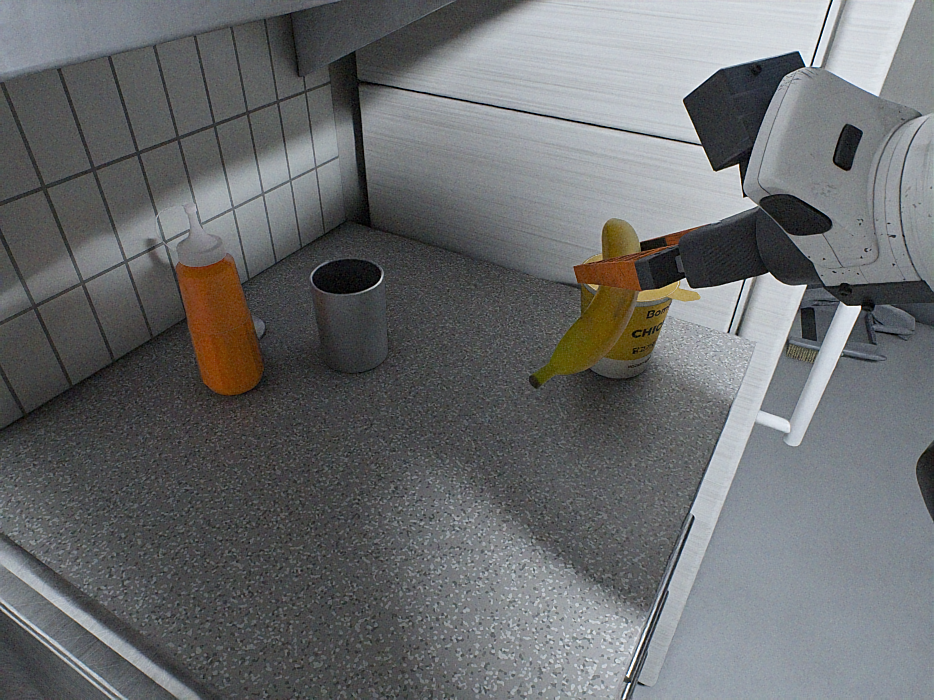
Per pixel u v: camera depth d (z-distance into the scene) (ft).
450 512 1.834
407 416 2.142
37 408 2.152
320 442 2.045
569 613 1.594
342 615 1.585
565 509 1.845
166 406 2.170
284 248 2.924
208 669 1.479
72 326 2.167
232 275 2.001
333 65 2.863
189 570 1.680
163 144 2.243
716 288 2.523
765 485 5.706
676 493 1.895
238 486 1.902
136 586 1.643
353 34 2.432
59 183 1.983
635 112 2.330
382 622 1.572
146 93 2.132
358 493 1.885
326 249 3.025
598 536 1.774
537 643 1.534
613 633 1.555
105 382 2.265
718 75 1.145
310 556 1.716
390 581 1.660
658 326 2.176
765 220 1.186
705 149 1.221
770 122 0.989
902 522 5.403
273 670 1.478
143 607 1.598
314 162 2.916
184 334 2.490
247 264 2.760
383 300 2.236
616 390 2.253
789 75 1.011
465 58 2.554
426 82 2.698
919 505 5.546
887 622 4.701
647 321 2.120
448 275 2.850
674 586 3.546
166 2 0.648
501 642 1.535
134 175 2.187
